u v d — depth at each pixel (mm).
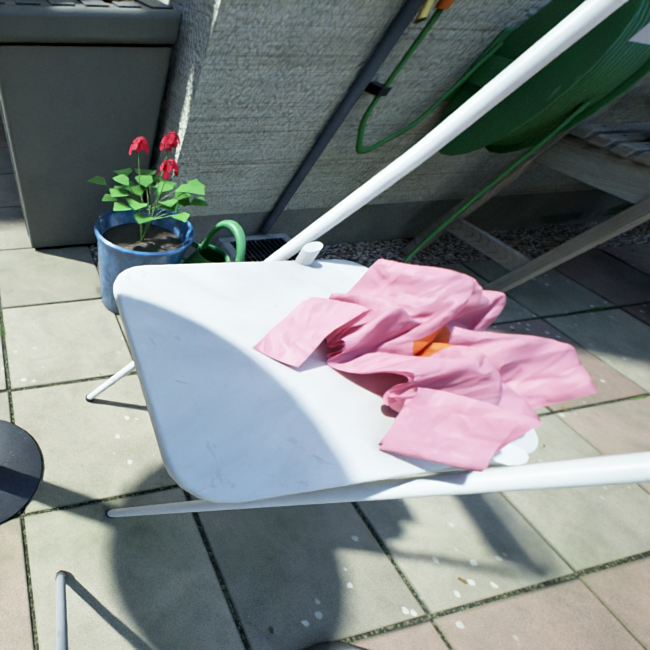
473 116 210
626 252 1200
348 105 683
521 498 644
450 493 201
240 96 652
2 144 1553
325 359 248
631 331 944
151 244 723
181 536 579
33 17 554
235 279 301
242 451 201
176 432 207
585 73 556
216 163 781
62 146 767
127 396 747
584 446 717
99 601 519
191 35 606
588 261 1154
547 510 632
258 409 220
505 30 621
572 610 537
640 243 1251
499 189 890
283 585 543
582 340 914
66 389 752
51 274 995
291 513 611
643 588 560
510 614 531
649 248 1223
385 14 570
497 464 188
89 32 585
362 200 266
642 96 820
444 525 608
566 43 177
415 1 542
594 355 885
